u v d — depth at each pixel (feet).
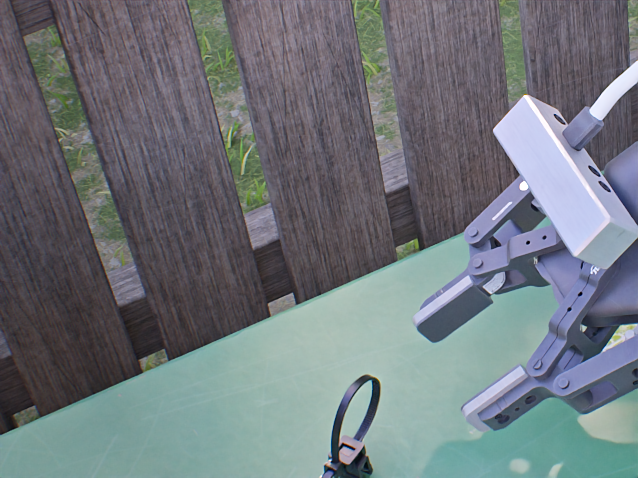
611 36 4.671
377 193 4.586
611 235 2.540
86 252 4.200
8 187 3.955
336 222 4.577
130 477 2.940
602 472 2.892
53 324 4.291
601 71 4.738
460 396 3.024
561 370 2.727
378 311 3.173
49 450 2.990
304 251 4.584
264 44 4.084
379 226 4.668
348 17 4.162
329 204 4.522
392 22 4.244
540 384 2.732
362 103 4.359
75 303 4.285
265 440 2.981
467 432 2.968
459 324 2.925
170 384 3.081
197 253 4.403
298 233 4.531
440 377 3.056
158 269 4.369
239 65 4.117
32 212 4.037
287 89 4.207
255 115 4.210
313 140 4.354
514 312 3.151
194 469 2.945
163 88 4.021
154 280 4.386
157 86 4.008
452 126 4.572
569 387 2.686
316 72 4.219
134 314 4.505
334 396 3.041
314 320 3.167
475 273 2.874
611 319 2.769
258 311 4.648
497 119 4.640
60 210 4.077
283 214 4.462
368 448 2.957
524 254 2.827
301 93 4.237
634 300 2.716
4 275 4.112
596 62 4.706
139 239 4.274
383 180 4.724
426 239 4.796
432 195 4.698
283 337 3.143
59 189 4.036
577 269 2.791
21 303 4.194
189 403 3.048
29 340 4.283
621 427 2.955
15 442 3.006
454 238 3.292
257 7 4.005
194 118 4.124
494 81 4.546
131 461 2.964
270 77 4.156
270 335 3.148
